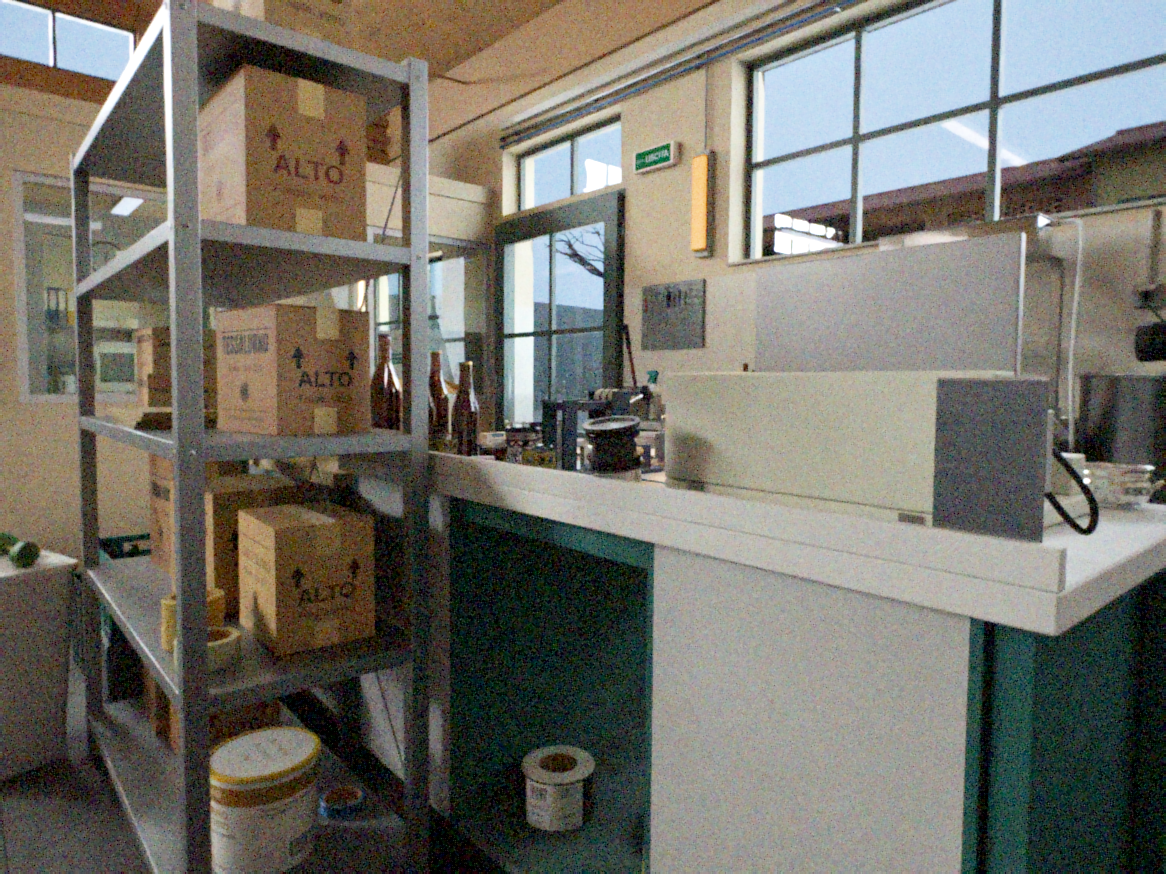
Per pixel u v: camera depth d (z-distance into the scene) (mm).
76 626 2759
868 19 3648
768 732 913
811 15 3672
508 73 5644
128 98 1488
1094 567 749
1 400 3945
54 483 4113
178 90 1149
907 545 753
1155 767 1105
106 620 2265
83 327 2041
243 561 1560
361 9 5987
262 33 1228
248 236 1228
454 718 1498
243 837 1382
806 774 874
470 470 1382
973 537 704
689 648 1008
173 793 1685
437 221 5596
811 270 1051
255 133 1258
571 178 5395
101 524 4267
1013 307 854
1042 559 660
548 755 1582
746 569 932
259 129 1262
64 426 4131
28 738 2019
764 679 916
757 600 920
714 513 943
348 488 1933
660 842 1060
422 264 1436
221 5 1448
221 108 1335
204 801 1220
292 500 1748
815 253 3727
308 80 1391
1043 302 2971
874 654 805
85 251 2037
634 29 4615
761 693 920
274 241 1255
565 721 1693
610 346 4834
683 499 982
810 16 3676
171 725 1899
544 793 1479
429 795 1580
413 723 1468
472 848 1718
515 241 5603
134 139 1741
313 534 1431
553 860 1398
